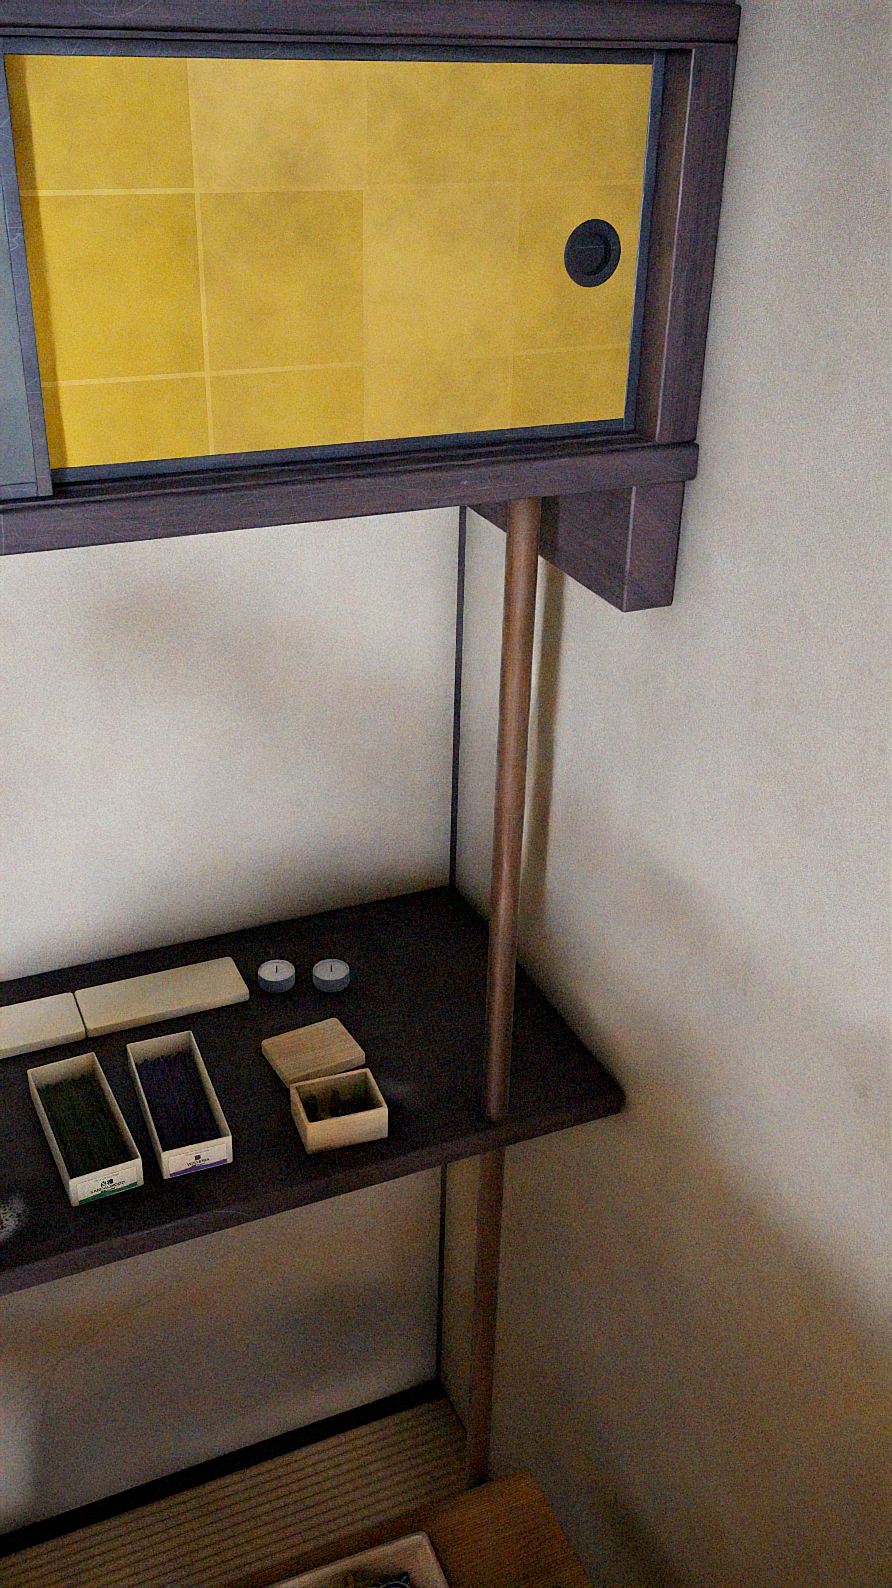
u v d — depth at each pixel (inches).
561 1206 60.96
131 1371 71.45
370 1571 56.73
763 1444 48.50
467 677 60.47
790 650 39.44
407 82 35.24
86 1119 50.67
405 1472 76.30
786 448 38.10
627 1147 54.13
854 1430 43.26
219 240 35.06
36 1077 52.15
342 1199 72.20
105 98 32.70
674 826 46.82
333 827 62.04
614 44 35.64
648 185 38.95
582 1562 65.86
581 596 49.97
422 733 61.78
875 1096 39.40
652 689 46.61
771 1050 43.80
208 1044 55.26
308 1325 75.25
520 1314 67.74
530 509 41.10
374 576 57.50
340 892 63.73
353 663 58.87
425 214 36.85
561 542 46.28
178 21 31.49
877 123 33.05
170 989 57.57
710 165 38.11
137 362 35.53
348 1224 73.16
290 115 34.47
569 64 36.68
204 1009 57.06
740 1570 51.64
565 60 36.55
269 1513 74.07
